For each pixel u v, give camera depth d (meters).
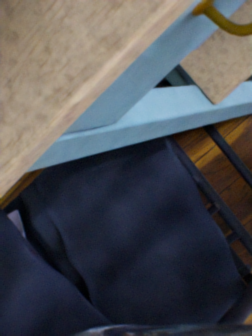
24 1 0.315
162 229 0.865
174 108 0.577
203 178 0.872
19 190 1.339
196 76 0.671
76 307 0.921
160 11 0.283
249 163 1.097
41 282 0.930
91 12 0.298
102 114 0.413
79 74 0.307
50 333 0.933
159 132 0.579
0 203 1.371
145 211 0.878
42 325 0.942
